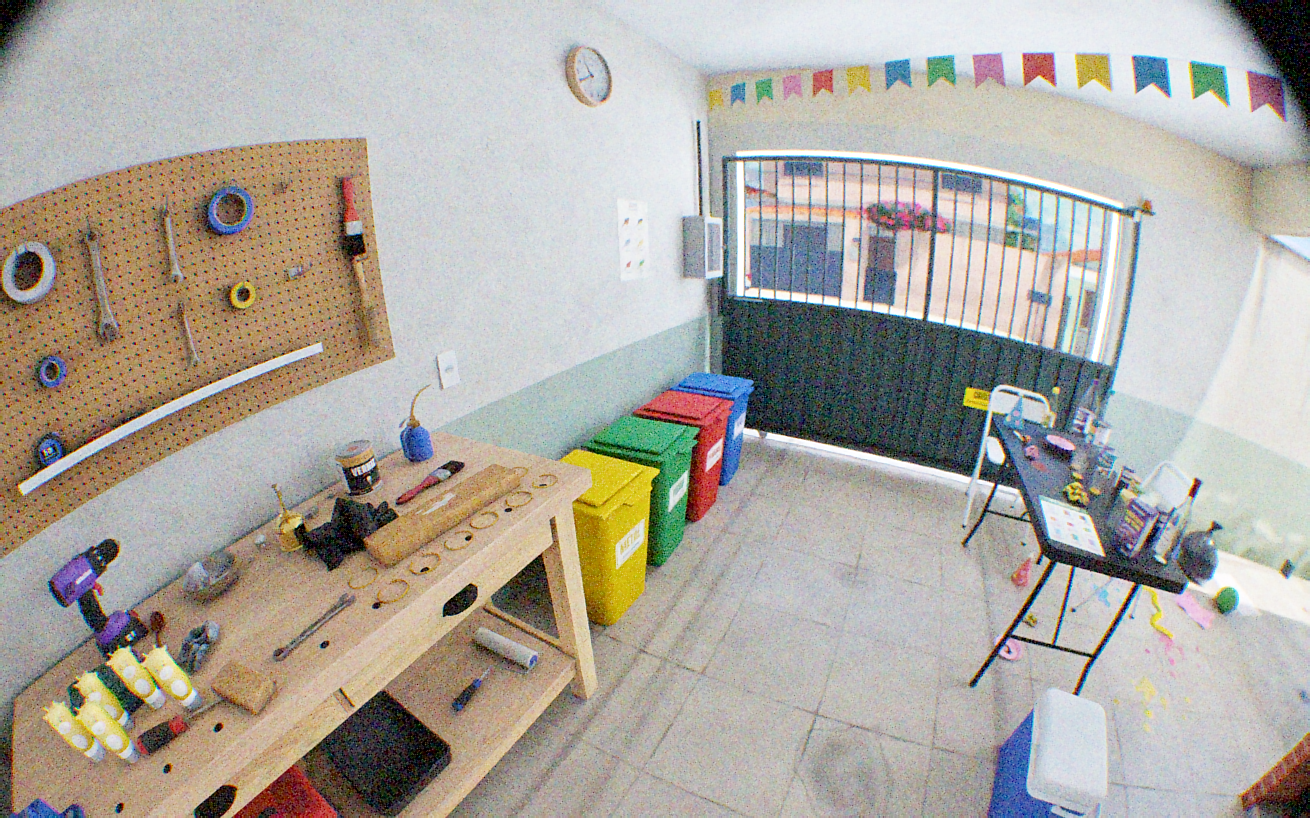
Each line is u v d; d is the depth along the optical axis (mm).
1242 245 844
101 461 552
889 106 1915
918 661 1526
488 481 1026
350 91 800
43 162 243
